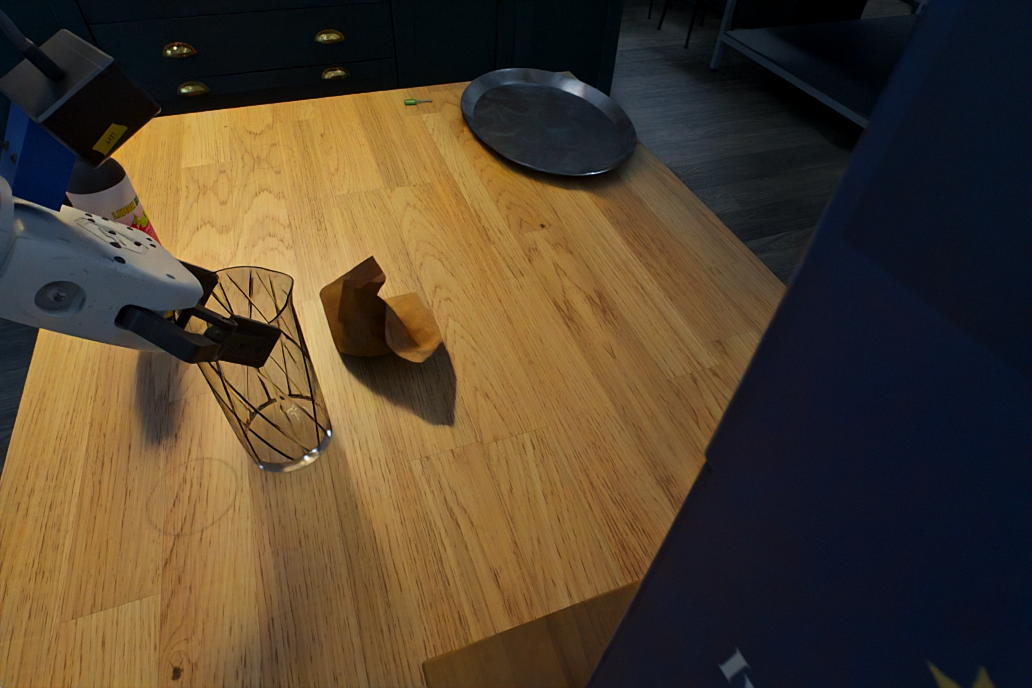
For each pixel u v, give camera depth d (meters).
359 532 0.483
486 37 2.208
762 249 2.227
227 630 0.425
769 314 0.693
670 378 0.616
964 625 0.061
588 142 0.951
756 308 0.699
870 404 0.064
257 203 0.796
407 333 0.592
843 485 0.071
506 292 0.696
